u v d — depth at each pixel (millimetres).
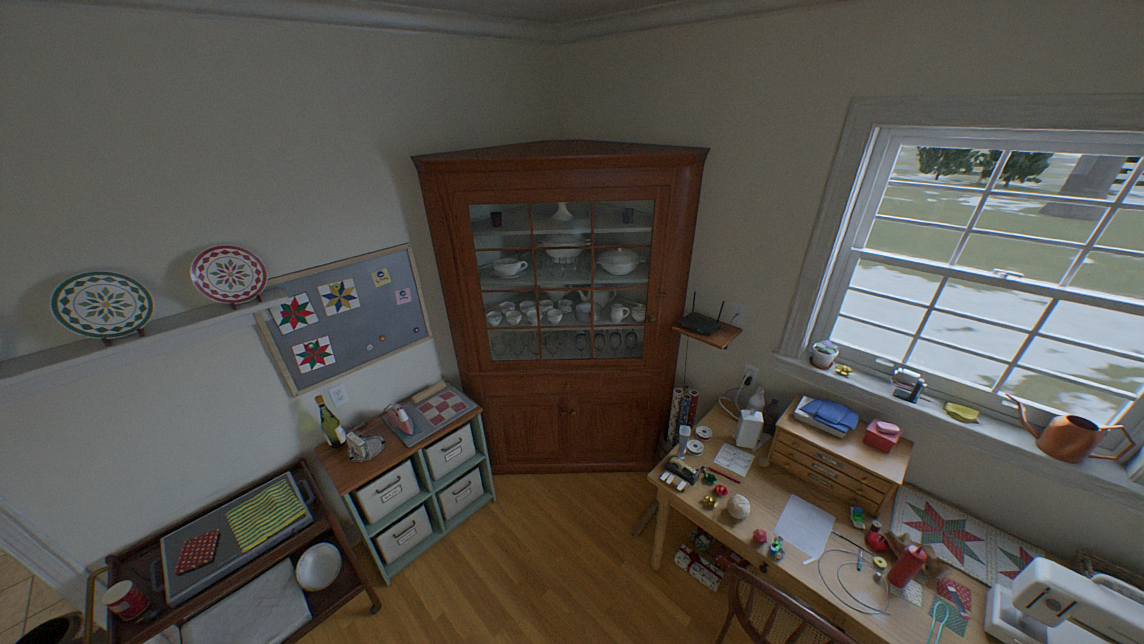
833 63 1415
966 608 1318
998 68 1160
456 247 1934
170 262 1389
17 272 1165
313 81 1499
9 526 1321
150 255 1348
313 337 1792
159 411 1507
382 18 1553
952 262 1479
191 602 1372
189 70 1270
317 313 1769
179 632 1741
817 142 1535
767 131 1641
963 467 1596
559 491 2621
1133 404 1273
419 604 2056
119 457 1469
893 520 1582
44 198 1155
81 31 1104
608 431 2566
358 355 1970
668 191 1806
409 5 1570
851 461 1569
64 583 1471
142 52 1191
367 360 2012
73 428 1358
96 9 1106
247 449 1771
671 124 1918
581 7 1697
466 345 2223
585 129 2289
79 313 1239
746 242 1875
